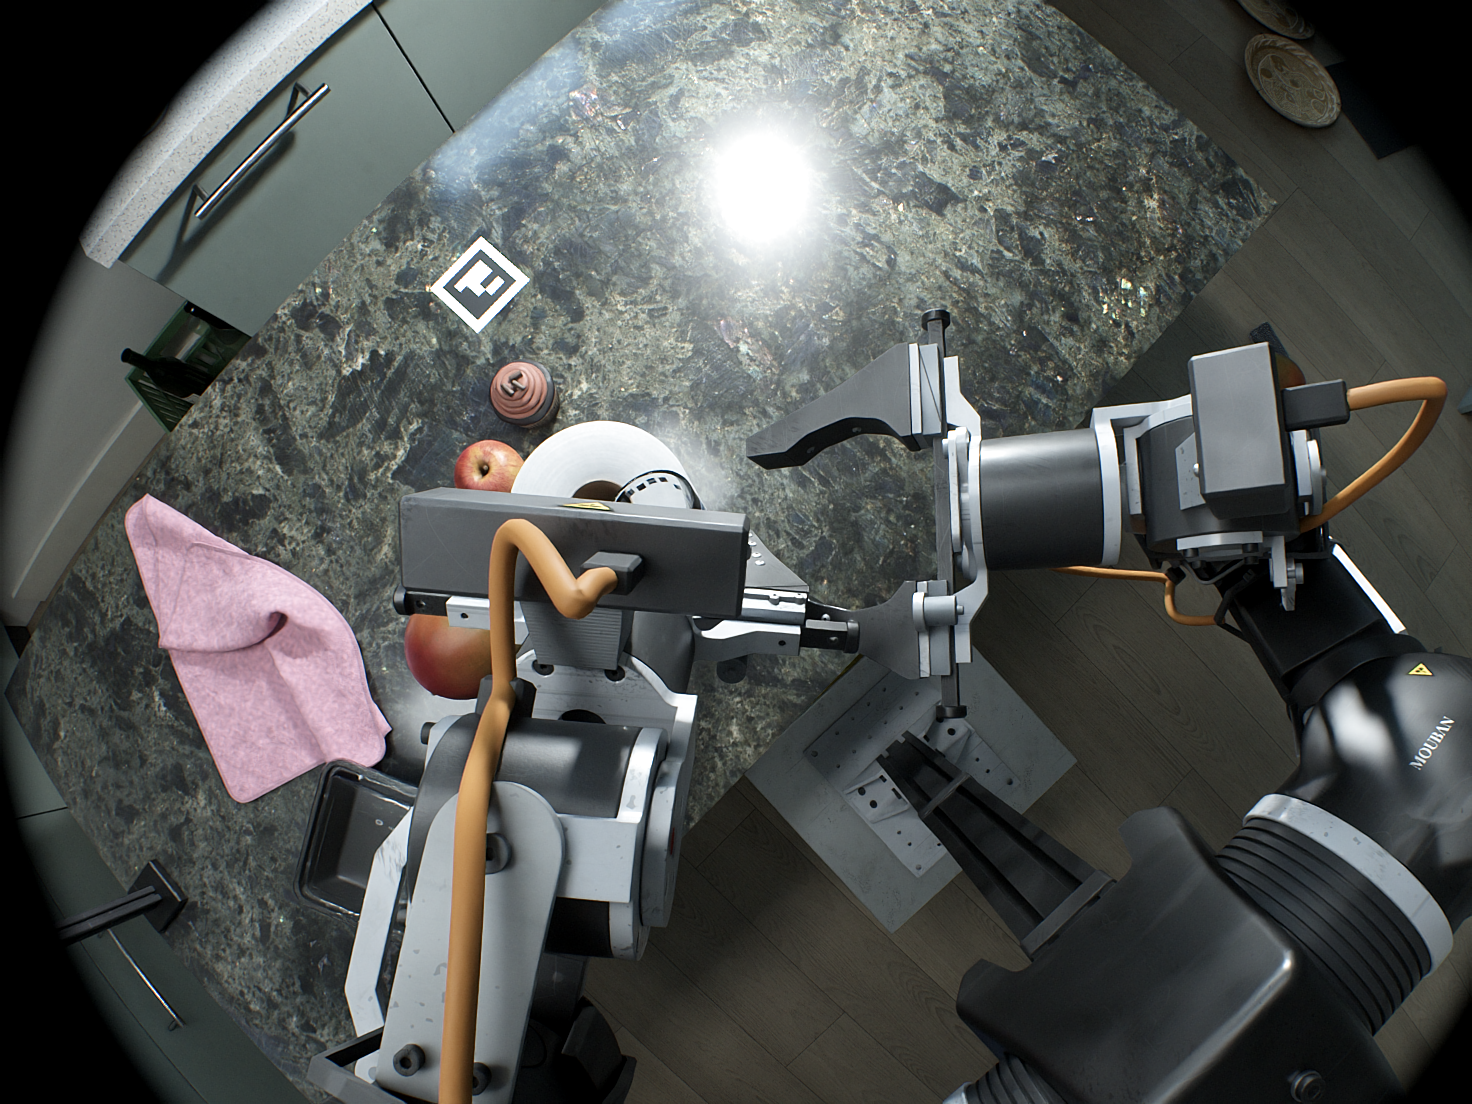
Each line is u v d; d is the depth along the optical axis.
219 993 0.658
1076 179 0.693
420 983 0.129
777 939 1.421
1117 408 0.264
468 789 0.132
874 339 0.685
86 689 0.668
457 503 0.170
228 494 0.677
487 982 0.130
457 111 0.844
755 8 0.699
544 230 0.688
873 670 0.970
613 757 0.156
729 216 0.689
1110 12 1.501
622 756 0.156
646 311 0.685
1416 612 1.452
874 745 0.956
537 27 0.826
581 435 0.448
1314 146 1.493
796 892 1.425
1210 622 0.390
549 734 0.161
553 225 0.688
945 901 1.425
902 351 0.296
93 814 0.663
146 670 0.670
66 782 0.664
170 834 0.664
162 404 1.301
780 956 1.420
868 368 0.301
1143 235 0.691
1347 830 0.244
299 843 0.665
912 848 0.952
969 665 0.971
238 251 0.749
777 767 0.965
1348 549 1.456
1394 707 0.265
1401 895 0.224
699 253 0.688
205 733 0.666
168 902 0.649
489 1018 0.128
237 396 0.681
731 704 0.672
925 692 0.959
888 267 0.688
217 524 0.676
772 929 1.422
